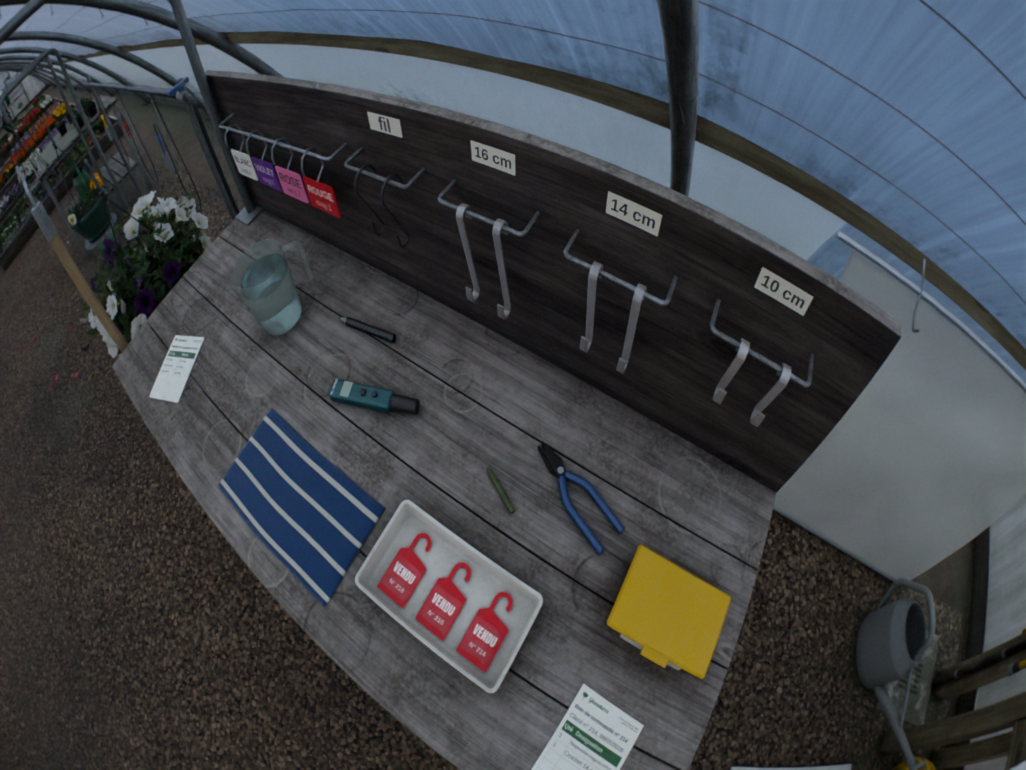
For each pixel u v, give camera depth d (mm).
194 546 1505
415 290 924
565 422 750
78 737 1037
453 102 1566
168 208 1186
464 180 645
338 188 851
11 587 1342
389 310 903
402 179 724
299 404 809
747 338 512
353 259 989
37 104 6633
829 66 424
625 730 501
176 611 1369
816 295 410
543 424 752
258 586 1427
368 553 663
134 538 1519
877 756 836
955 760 580
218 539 1519
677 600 538
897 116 392
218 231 2483
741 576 585
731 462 671
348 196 849
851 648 1079
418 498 704
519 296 744
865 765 838
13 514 1561
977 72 199
